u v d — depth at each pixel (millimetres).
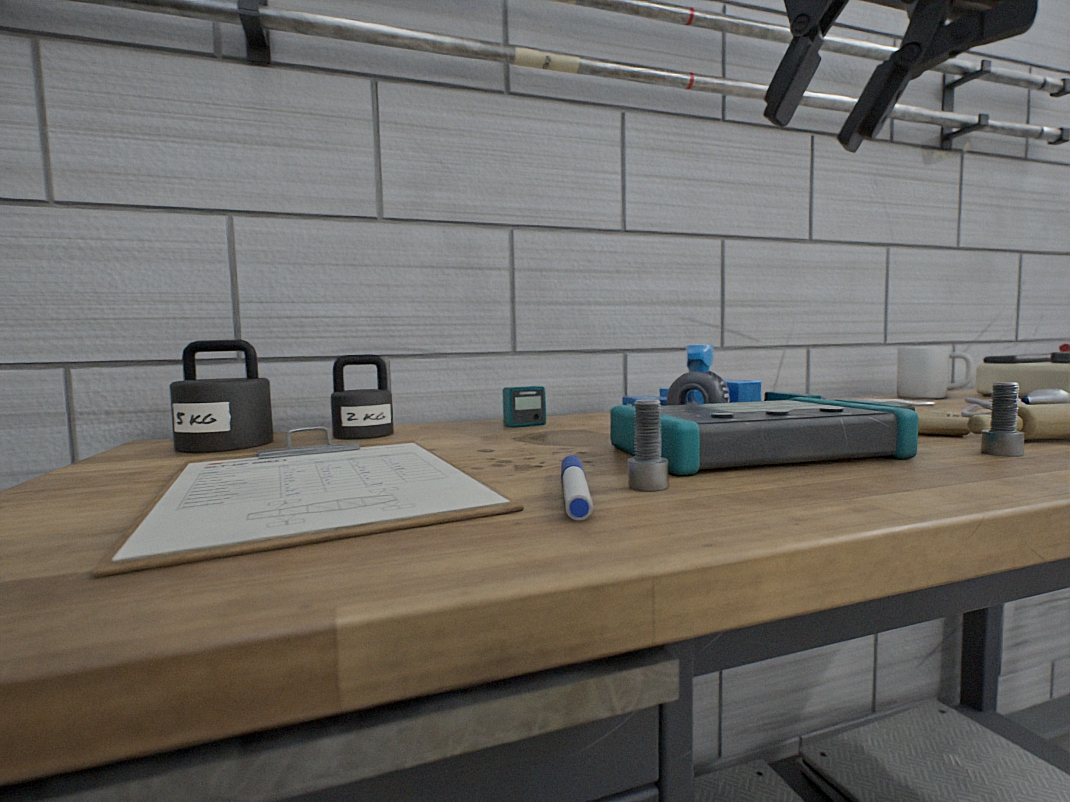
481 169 854
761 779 958
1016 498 365
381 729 224
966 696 1236
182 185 732
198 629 214
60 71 683
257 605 234
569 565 269
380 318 823
